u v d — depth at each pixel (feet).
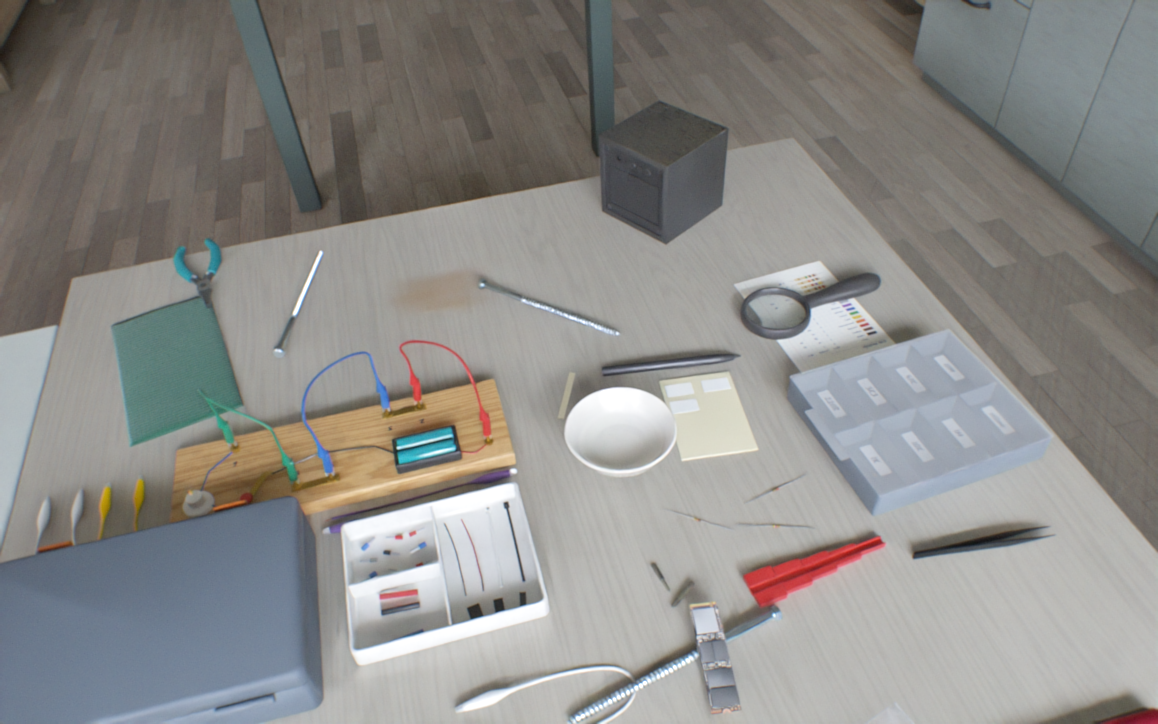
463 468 2.450
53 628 1.980
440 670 2.062
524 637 2.110
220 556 2.103
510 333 2.914
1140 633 2.021
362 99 9.451
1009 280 6.682
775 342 2.809
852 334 2.810
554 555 2.273
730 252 3.166
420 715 1.985
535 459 2.511
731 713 1.949
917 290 2.954
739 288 3.009
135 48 10.866
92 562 2.108
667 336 2.859
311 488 2.415
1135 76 6.239
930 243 7.068
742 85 9.194
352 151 8.657
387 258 3.257
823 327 2.842
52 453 2.634
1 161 8.971
